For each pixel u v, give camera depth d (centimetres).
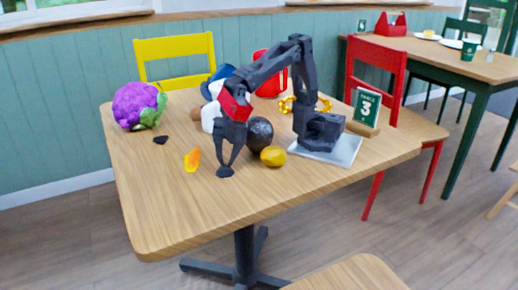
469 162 200.4
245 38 181.7
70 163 166.3
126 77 160.0
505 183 178.5
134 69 160.1
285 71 91.5
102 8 146.2
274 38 190.8
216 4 164.7
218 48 176.8
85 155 168.8
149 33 155.2
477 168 193.8
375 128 74.5
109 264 129.4
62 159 163.1
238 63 187.3
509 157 205.7
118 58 153.6
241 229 100.8
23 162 153.1
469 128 142.1
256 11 176.7
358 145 69.5
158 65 165.2
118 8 147.1
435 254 133.1
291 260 132.5
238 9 171.2
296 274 126.1
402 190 174.8
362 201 166.8
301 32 197.9
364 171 63.2
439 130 143.1
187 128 79.4
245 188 57.2
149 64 162.7
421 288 118.1
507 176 185.1
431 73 155.4
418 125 147.7
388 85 264.4
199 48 142.8
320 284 71.7
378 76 252.6
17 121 142.9
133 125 81.1
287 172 61.8
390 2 214.8
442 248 136.0
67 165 166.3
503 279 118.3
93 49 145.8
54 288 116.9
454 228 146.9
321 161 65.0
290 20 190.1
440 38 198.5
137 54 129.4
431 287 118.2
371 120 74.0
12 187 155.6
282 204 54.4
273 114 87.3
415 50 165.9
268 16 181.9
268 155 60.7
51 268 125.6
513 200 163.9
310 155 65.8
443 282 119.9
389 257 132.9
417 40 194.3
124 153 68.4
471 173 188.9
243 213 51.2
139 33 152.8
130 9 150.0
